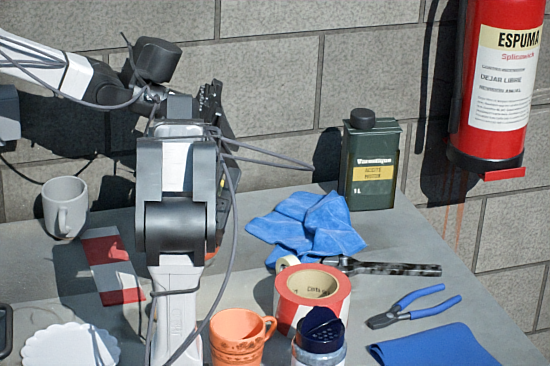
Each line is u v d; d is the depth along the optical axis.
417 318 1.729
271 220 1.977
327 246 1.868
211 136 1.248
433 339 1.659
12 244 1.872
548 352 2.605
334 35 1.998
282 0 1.930
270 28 1.949
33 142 1.902
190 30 1.900
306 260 1.850
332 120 2.084
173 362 1.319
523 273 2.447
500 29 1.918
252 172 2.080
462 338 1.670
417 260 1.886
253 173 2.082
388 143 1.962
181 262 1.238
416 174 2.211
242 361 1.528
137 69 1.672
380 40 2.035
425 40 2.067
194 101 1.551
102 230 1.924
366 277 1.834
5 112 1.791
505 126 2.008
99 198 1.998
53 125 1.899
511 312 2.494
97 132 1.934
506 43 1.928
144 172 1.215
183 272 1.244
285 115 2.045
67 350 1.604
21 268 1.809
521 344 1.683
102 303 1.731
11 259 1.831
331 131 2.095
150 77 1.684
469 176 2.259
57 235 1.870
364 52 2.036
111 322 1.691
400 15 2.023
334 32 1.995
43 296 1.741
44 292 1.752
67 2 1.801
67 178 1.892
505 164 2.047
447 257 1.898
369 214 2.017
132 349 1.634
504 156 2.041
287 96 2.027
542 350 2.594
